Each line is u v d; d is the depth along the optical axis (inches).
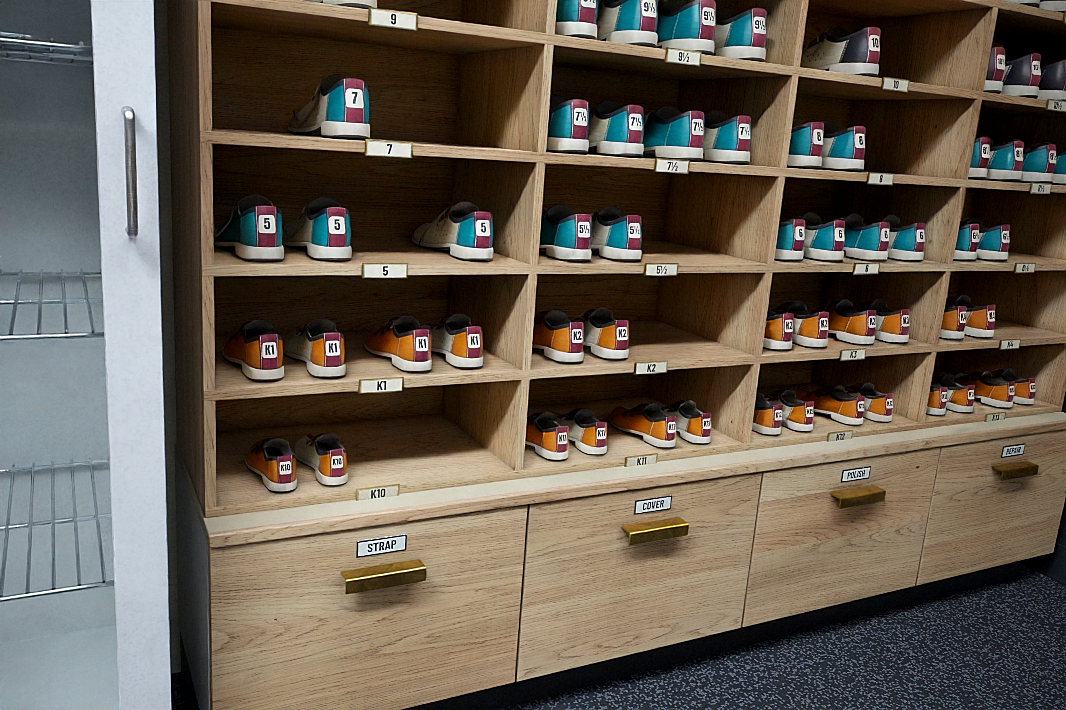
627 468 64.40
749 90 67.29
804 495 71.07
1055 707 70.70
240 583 51.18
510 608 60.40
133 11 37.45
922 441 75.88
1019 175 77.89
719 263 64.80
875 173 69.08
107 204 38.72
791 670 73.20
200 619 54.42
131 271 39.78
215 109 58.88
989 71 73.91
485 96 61.95
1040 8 73.36
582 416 67.73
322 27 53.80
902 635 79.88
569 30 56.04
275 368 52.19
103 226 38.85
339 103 50.62
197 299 50.21
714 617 69.66
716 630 70.11
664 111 64.68
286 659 53.65
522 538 59.49
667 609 67.14
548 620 62.15
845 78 65.64
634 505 63.25
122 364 40.53
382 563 55.10
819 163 67.25
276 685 53.76
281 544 51.76
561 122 57.57
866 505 74.83
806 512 71.64
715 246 71.59
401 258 55.90
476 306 64.91
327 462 55.40
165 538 43.29
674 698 68.35
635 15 57.85
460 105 65.79
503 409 61.70
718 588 69.10
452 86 65.86
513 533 59.06
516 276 59.02
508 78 58.73
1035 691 72.69
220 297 61.86
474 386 65.88
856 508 74.34
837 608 80.65
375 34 55.66
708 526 67.05
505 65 59.03
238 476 56.29
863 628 80.60
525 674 62.36
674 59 58.46
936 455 77.53
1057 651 79.05
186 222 52.90
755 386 68.82
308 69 60.96
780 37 64.20
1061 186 80.06
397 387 54.97
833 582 75.24
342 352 53.85
